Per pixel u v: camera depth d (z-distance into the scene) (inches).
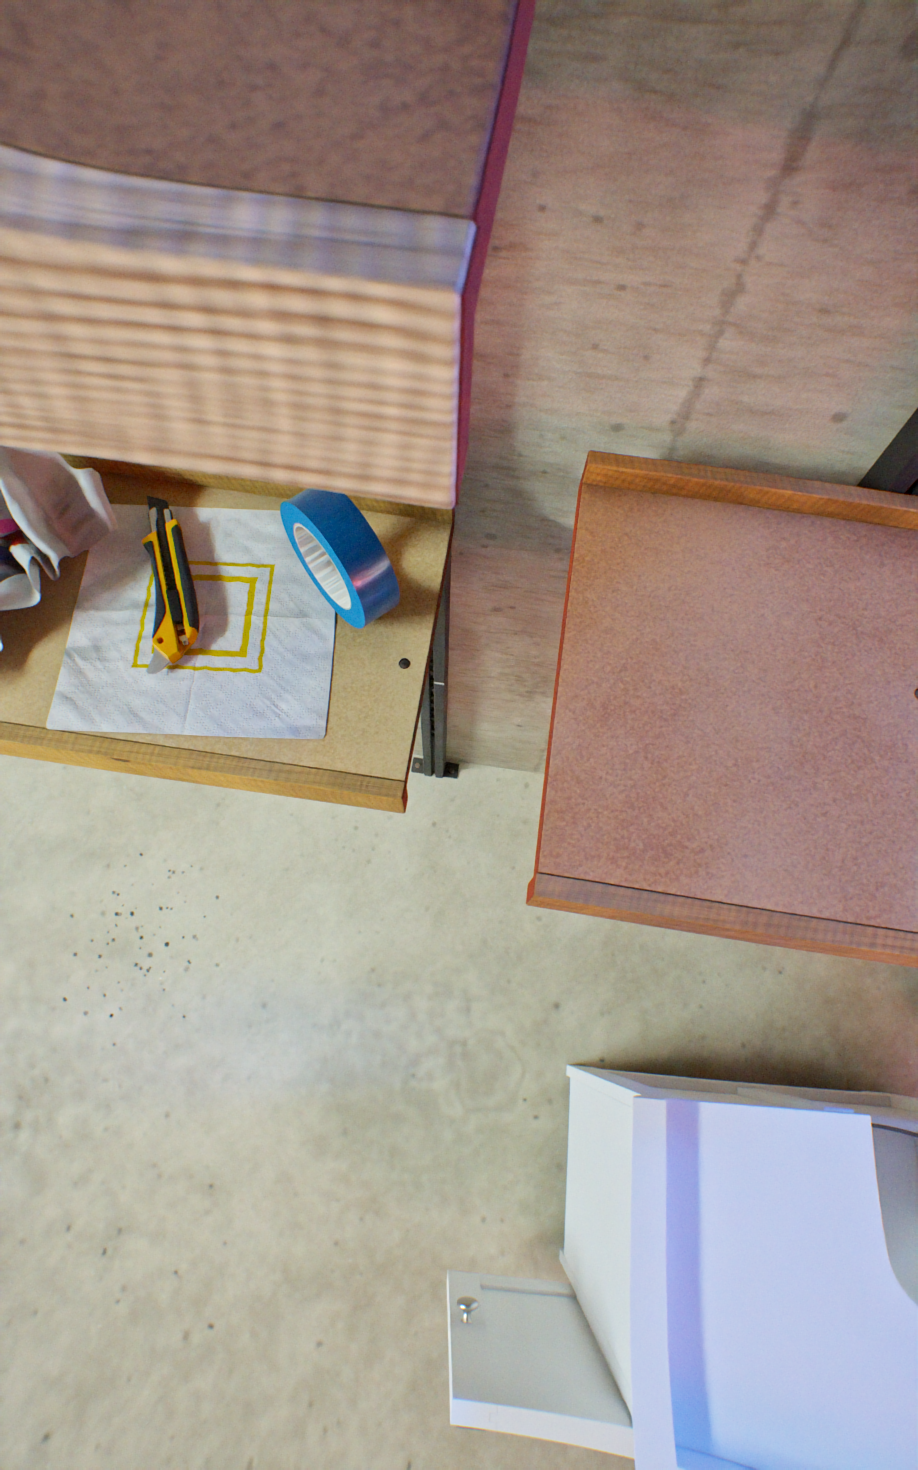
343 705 25.45
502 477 29.11
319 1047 54.69
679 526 24.66
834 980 57.50
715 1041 55.69
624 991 56.73
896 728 22.33
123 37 4.84
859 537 24.72
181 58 4.82
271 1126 52.77
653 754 21.80
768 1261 31.62
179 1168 51.62
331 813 60.89
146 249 4.23
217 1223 50.53
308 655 26.05
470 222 4.38
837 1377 30.52
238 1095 53.40
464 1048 54.96
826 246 19.11
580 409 25.43
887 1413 30.36
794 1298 31.22
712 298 20.96
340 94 4.78
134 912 57.68
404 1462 46.74
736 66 16.10
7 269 4.43
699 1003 56.60
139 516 27.86
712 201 18.51
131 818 60.28
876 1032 56.23
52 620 26.26
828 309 20.71
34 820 59.98
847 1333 30.96
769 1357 30.55
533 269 20.96
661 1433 28.82
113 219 4.30
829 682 22.80
